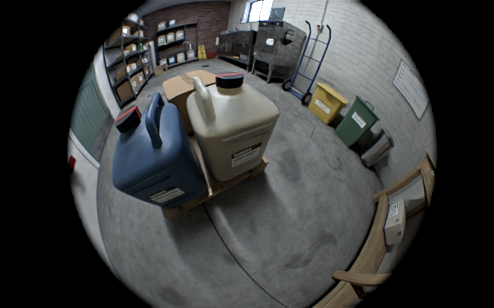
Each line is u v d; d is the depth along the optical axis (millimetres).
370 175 784
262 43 1092
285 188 613
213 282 240
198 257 320
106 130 481
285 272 315
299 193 603
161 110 217
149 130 137
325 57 915
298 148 807
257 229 464
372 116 555
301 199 582
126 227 233
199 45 2330
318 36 748
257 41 1131
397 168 482
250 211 515
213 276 267
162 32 1013
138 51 585
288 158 739
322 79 1177
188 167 249
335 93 911
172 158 183
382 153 598
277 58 1162
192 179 286
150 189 182
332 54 796
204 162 506
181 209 376
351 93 895
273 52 1061
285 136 858
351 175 739
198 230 410
